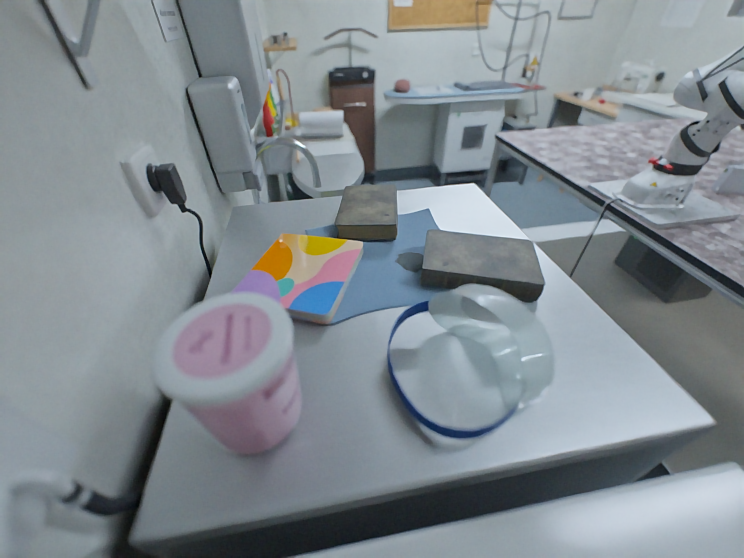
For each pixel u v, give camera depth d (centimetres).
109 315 35.1
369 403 35.2
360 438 32.3
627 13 293.6
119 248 38.2
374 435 32.5
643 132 177.4
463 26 277.3
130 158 41.2
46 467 24.1
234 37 71.0
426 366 38.6
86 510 25.2
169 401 45.0
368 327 43.4
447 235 53.6
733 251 93.4
